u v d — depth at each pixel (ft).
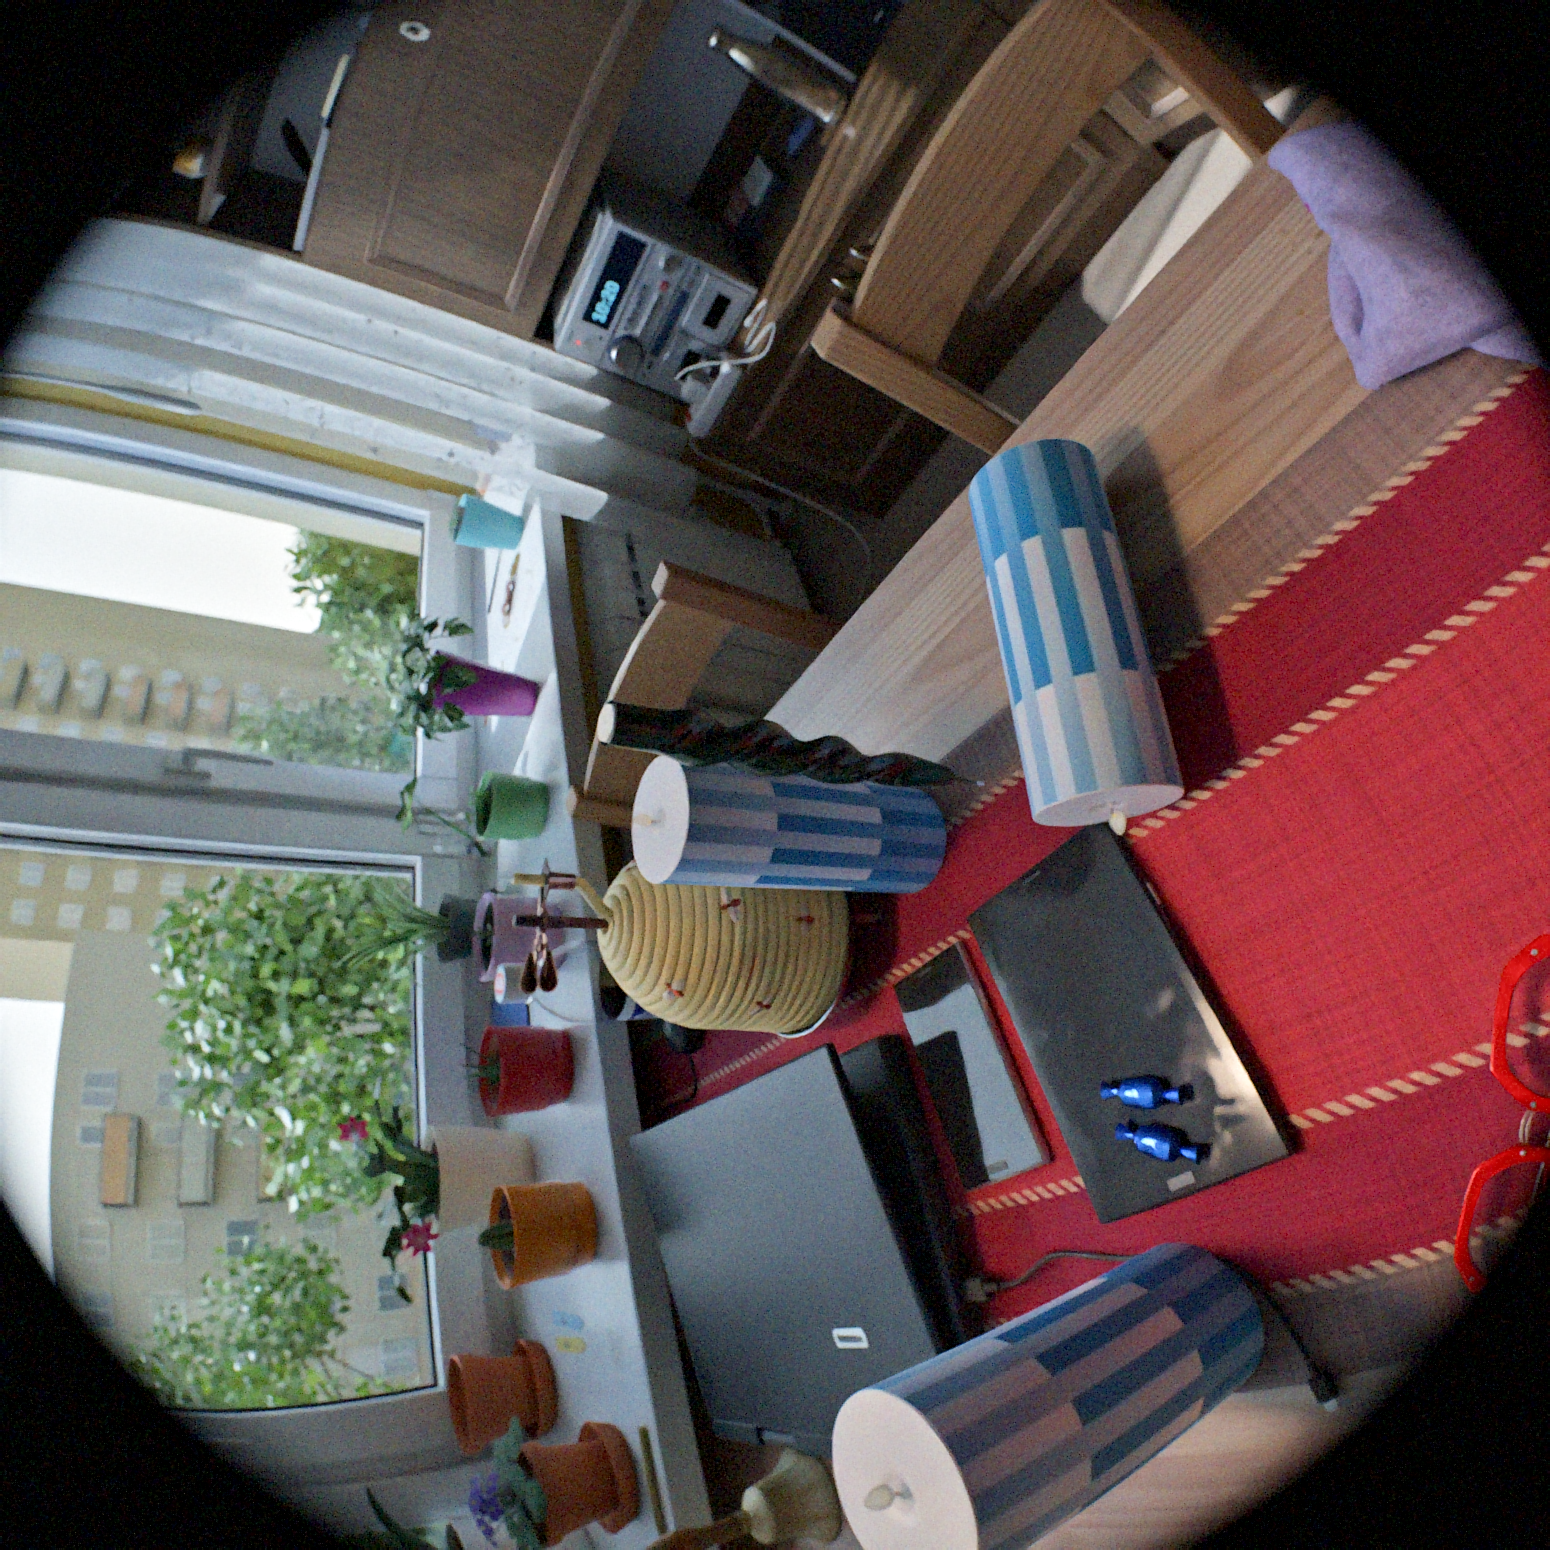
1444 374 0.971
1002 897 1.541
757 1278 1.824
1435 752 0.971
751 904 1.684
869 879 1.650
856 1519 0.809
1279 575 1.181
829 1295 1.615
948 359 4.795
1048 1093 1.394
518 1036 2.710
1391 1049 0.970
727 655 5.019
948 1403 0.782
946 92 3.452
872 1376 1.506
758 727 1.279
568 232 4.063
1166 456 1.377
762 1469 1.988
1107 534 1.311
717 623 2.589
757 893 1.706
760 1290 1.815
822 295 4.265
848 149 3.884
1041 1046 1.421
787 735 1.348
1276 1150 1.049
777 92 3.804
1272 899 1.142
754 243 4.649
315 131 4.045
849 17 3.568
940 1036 1.639
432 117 3.394
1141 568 1.403
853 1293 1.555
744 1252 1.867
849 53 3.736
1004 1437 0.752
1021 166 1.580
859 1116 1.574
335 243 3.765
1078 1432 0.787
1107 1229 1.288
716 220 5.158
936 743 1.798
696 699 4.544
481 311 4.309
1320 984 1.065
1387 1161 0.947
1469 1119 0.868
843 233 3.985
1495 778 0.903
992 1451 0.734
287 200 4.065
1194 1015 1.188
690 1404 2.338
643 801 1.531
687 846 1.370
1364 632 1.066
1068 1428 0.786
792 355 4.545
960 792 1.711
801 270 4.144
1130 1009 1.283
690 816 1.365
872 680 2.019
